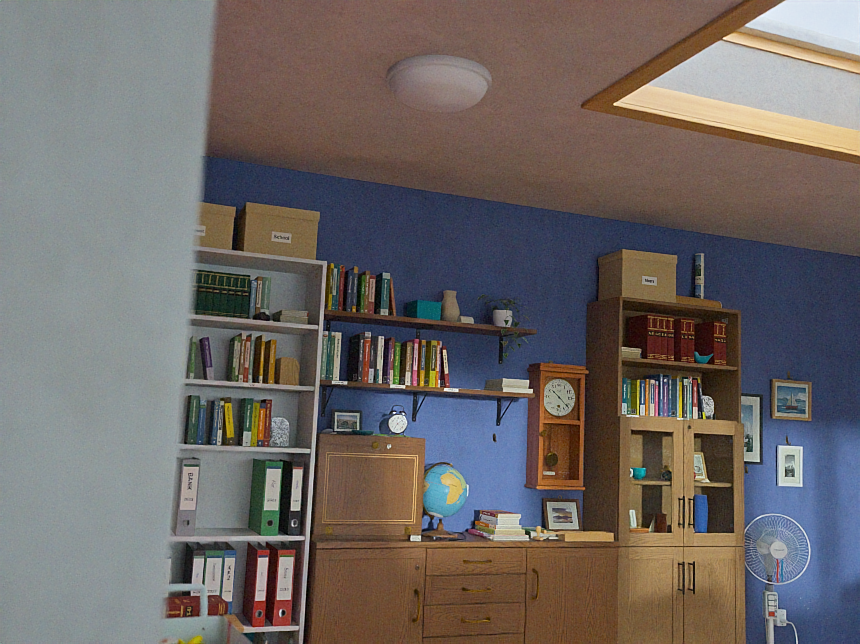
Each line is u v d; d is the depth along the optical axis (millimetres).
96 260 790
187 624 2191
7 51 782
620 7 2526
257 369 3941
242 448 3717
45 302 771
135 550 777
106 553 768
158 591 780
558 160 3935
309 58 2969
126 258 800
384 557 3840
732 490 4715
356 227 4356
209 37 851
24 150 778
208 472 3949
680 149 3718
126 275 798
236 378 3842
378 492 3929
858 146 3653
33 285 769
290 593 3736
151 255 809
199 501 3921
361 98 3305
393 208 4442
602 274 4784
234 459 3998
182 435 3924
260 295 3914
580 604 4177
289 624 3721
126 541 775
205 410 3772
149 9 832
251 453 4029
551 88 3128
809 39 3554
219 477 3965
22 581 741
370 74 3078
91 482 769
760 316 5261
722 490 4787
